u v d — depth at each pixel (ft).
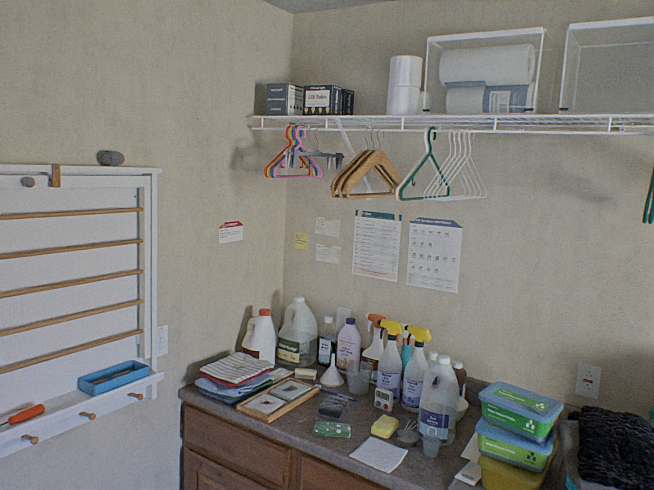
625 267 5.453
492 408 4.791
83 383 5.191
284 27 7.314
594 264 5.612
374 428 5.614
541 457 4.483
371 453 5.238
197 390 6.461
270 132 7.352
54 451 5.193
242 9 6.585
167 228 6.028
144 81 5.516
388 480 4.895
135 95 5.447
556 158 5.716
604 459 4.253
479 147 6.169
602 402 5.706
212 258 6.706
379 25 6.722
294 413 6.006
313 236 7.639
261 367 6.472
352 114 6.861
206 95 6.266
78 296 5.153
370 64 6.849
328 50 7.181
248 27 6.716
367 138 6.983
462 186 6.330
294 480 5.660
